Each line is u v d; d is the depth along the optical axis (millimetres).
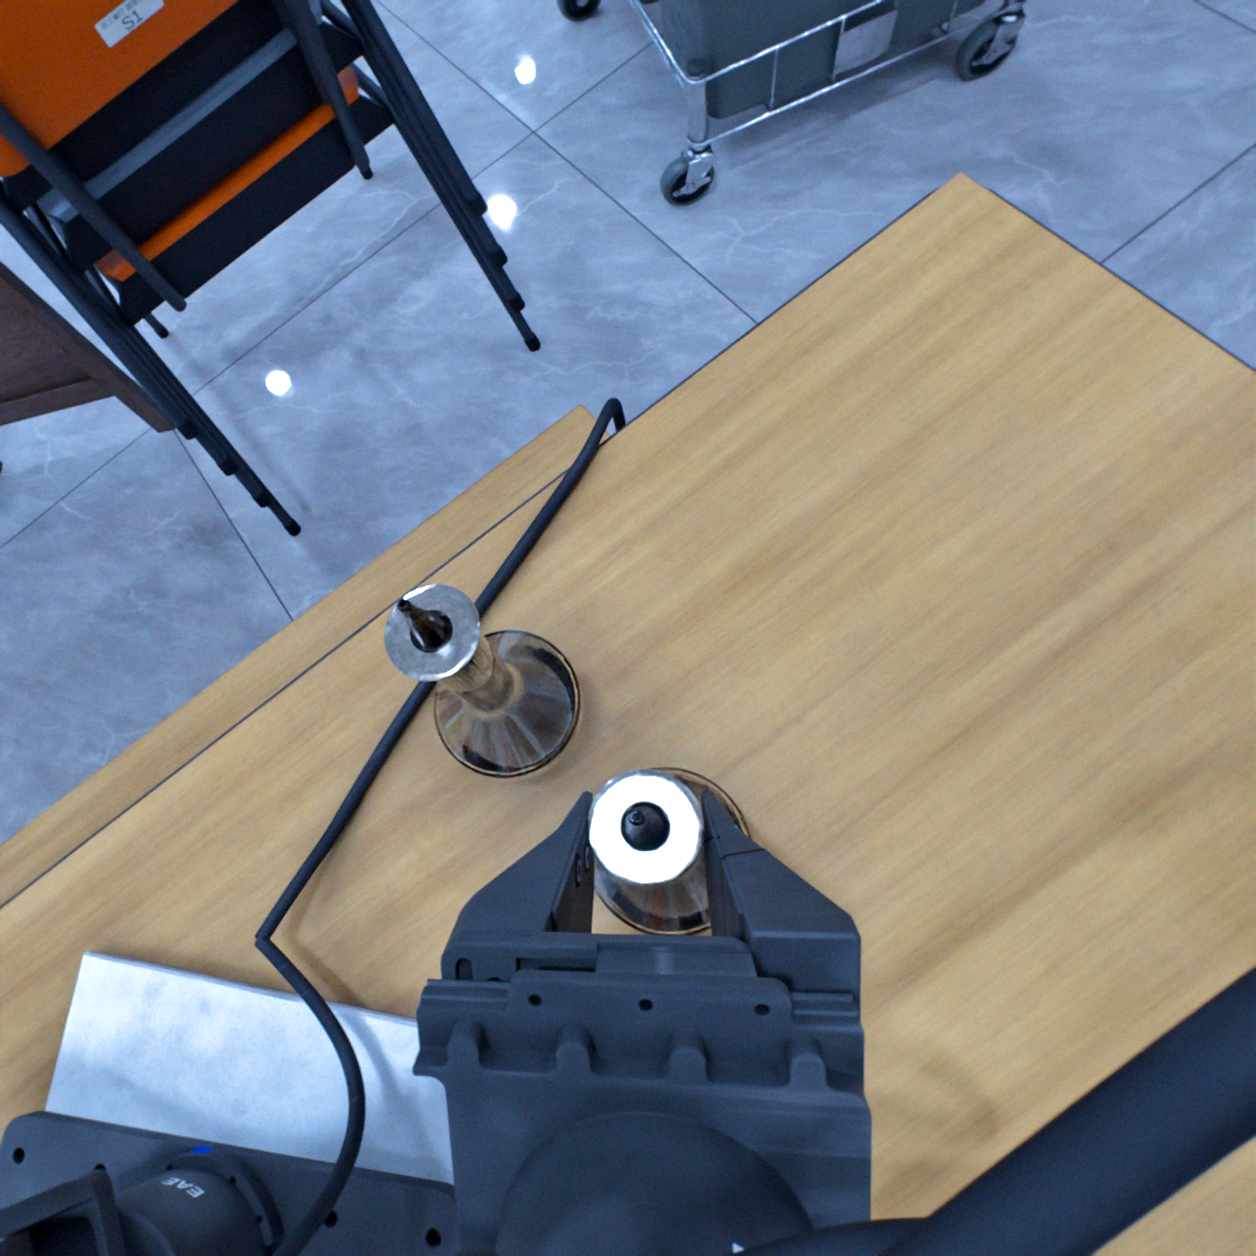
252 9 862
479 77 1543
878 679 340
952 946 305
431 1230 309
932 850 316
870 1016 305
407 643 259
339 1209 313
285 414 1418
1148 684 314
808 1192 148
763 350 397
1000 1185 53
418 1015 164
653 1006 154
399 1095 329
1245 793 295
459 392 1340
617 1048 157
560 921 187
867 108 1304
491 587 389
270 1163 324
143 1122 352
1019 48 1266
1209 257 1095
